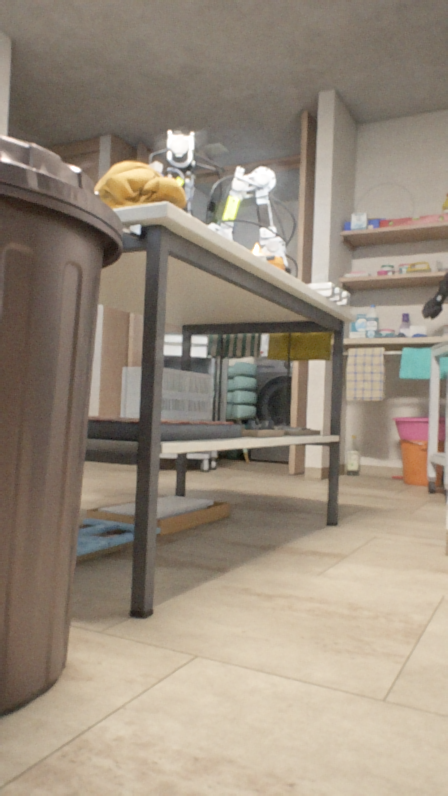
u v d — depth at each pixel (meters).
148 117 4.376
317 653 1.025
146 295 1.185
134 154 4.897
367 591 1.405
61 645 0.879
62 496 0.849
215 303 2.013
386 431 4.171
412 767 0.700
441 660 1.017
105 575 1.450
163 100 4.127
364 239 4.139
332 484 2.236
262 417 5.037
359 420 4.256
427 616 1.242
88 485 3.106
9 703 0.779
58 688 0.860
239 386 4.587
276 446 5.025
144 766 0.680
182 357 2.539
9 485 0.767
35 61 3.721
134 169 1.382
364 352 3.763
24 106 4.288
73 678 0.893
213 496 2.887
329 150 3.889
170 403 2.175
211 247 1.331
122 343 4.815
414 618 1.227
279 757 0.709
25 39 3.501
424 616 1.242
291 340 2.440
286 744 0.738
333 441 2.241
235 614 1.207
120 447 1.237
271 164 5.034
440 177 4.086
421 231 3.913
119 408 4.800
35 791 0.629
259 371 5.115
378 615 1.236
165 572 1.498
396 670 0.969
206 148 4.794
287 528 2.147
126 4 3.162
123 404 2.156
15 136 4.774
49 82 3.956
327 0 3.070
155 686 0.878
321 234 3.889
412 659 1.016
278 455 5.014
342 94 3.958
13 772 0.659
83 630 1.087
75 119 4.451
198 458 4.342
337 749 0.731
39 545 0.806
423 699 0.872
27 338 0.773
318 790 0.650
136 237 1.179
